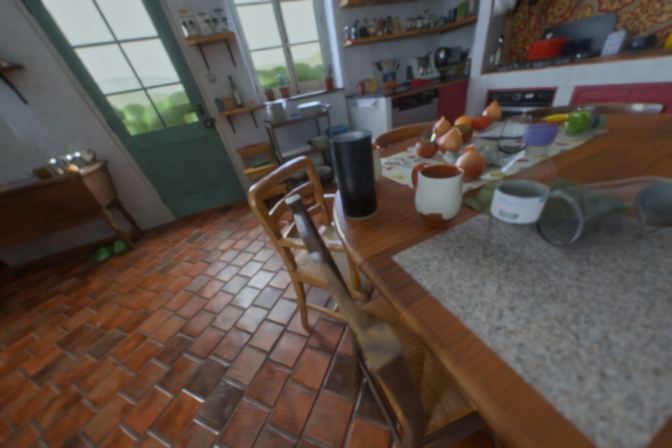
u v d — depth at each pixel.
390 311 0.698
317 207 1.100
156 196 2.513
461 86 2.442
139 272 1.909
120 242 2.260
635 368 0.243
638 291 0.311
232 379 1.056
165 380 1.102
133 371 1.171
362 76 2.842
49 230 1.915
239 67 2.268
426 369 0.555
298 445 0.824
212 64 2.177
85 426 0.990
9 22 1.635
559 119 0.965
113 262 2.118
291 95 2.822
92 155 2.041
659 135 0.708
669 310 0.284
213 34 1.945
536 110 1.128
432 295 0.362
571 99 1.769
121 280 1.855
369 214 0.583
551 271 0.360
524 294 0.335
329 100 2.755
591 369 0.248
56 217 1.880
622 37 1.731
